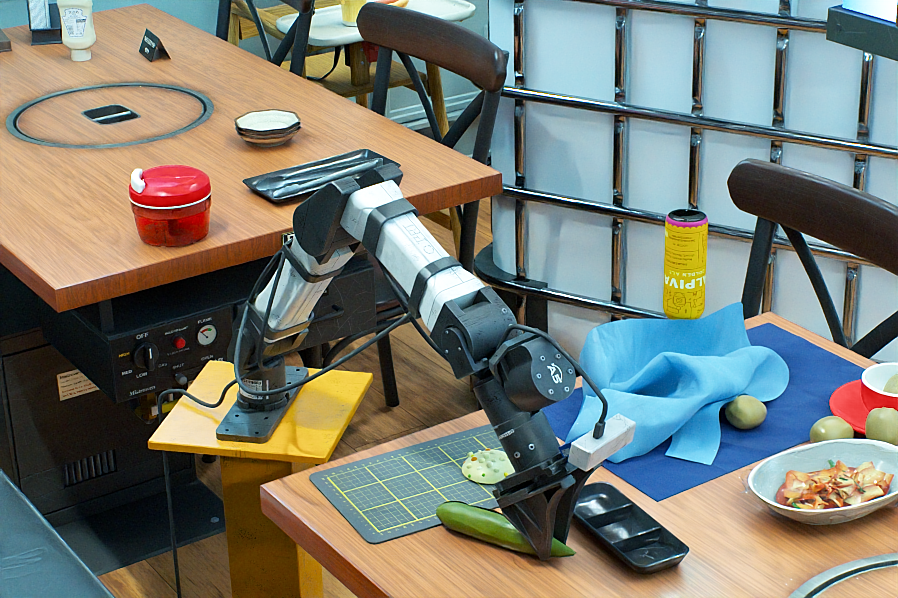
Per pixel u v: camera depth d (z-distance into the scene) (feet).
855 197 8.155
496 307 6.280
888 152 10.157
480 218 15.939
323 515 6.701
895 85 10.106
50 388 10.874
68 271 8.909
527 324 12.114
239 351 6.987
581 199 11.413
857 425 7.138
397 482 6.896
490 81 10.508
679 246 7.354
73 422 11.048
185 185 9.047
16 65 12.244
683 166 11.025
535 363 6.011
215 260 9.175
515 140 11.519
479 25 15.915
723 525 6.566
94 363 9.502
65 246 9.212
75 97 11.555
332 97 11.410
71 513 11.270
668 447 7.106
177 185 9.035
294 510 6.740
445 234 15.613
